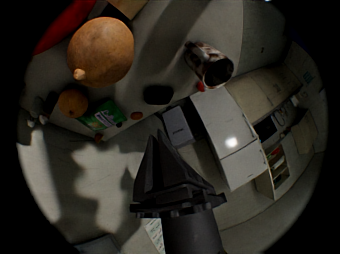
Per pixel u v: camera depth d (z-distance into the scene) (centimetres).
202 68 14.2
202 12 9.2
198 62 14.7
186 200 5.0
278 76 92.9
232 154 91.5
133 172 54.8
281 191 65.8
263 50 78.5
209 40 15.8
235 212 97.0
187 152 173.1
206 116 117.5
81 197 17.0
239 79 131.3
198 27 12.6
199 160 160.6
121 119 29.2
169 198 5.2
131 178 50.2
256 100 104.6
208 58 12.7
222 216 103.1
